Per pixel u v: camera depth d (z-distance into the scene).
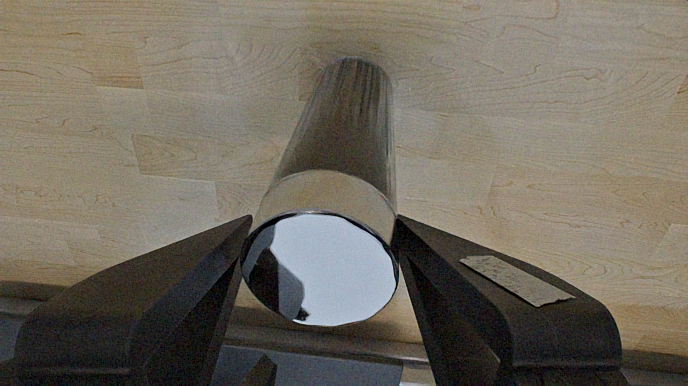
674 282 0.295
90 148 0.285
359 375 0.319
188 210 0.306
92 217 0.320
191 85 0.251
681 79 0.220
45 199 0.315
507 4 0.209
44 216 0.325
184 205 0.304
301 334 0.363
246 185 0.288
